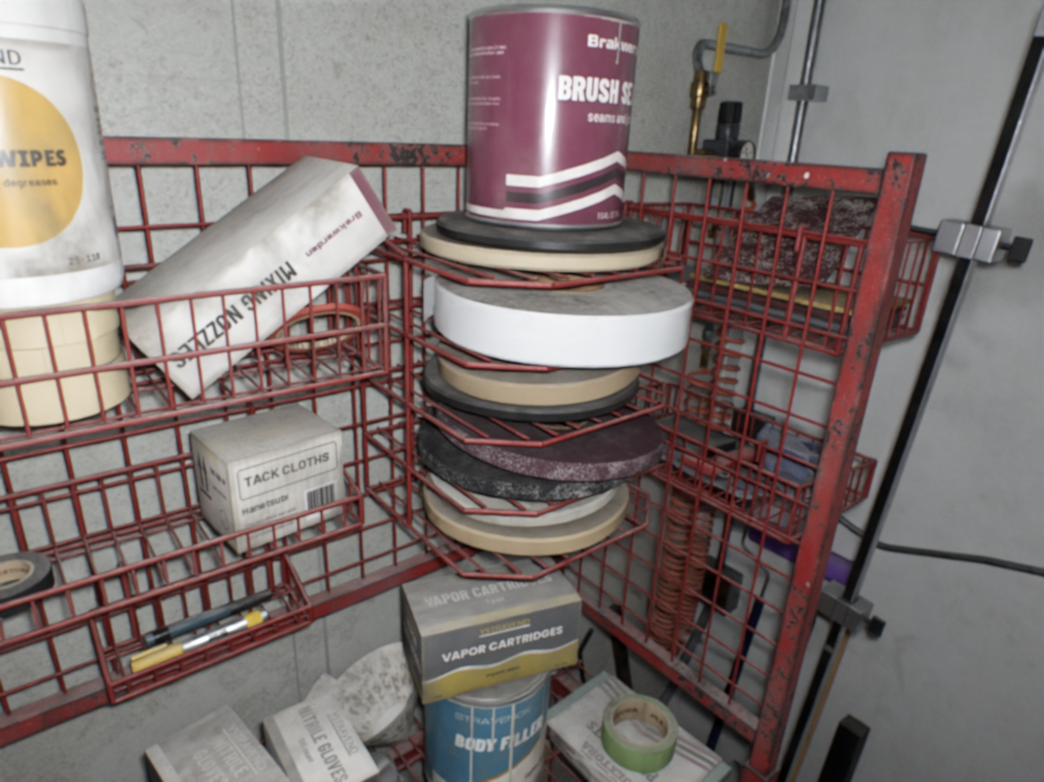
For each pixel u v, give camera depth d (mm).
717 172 766
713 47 1153
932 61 1148
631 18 611
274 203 619
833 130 1301
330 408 940
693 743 941
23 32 421
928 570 1324
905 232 636
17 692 793
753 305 820
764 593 1644
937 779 1390
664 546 1554
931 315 1230
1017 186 1090
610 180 658
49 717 699
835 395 706
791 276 735
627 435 749
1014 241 721
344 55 804
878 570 1405
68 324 506
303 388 628
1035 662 1205
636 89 1112
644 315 610
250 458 637
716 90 1119
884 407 1330
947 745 1360
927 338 1243
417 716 1253
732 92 1264
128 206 713
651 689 1809
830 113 1299
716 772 900
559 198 639
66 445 639
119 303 509
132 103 687
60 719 707
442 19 866
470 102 662
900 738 1438
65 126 456
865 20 1217
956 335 1204
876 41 1210
